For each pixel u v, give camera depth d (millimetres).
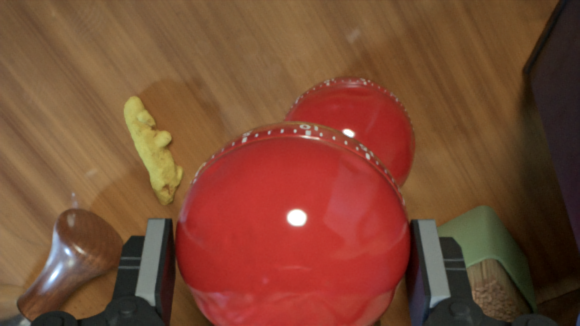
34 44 497
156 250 265
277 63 490
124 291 258
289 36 481
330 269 255
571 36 429
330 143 260
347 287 259
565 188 384
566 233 540
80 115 520
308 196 251
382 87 469
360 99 457
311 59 487
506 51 476
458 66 483
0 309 564
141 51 493
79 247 526
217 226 258
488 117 499
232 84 500
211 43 487
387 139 457
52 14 486
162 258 263
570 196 377
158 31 486
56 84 510
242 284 260
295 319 264
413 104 498
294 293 258
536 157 512
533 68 466
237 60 491
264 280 257
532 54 470
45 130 528
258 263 255
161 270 259
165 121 517
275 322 266
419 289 260
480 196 529
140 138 508
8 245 582
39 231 573
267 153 256
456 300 247
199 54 491
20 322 564
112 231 554
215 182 261
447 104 496
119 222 563
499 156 513
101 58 498
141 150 512
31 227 572
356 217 254
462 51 478
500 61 480
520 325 240
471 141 509
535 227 539
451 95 493
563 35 439
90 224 543
